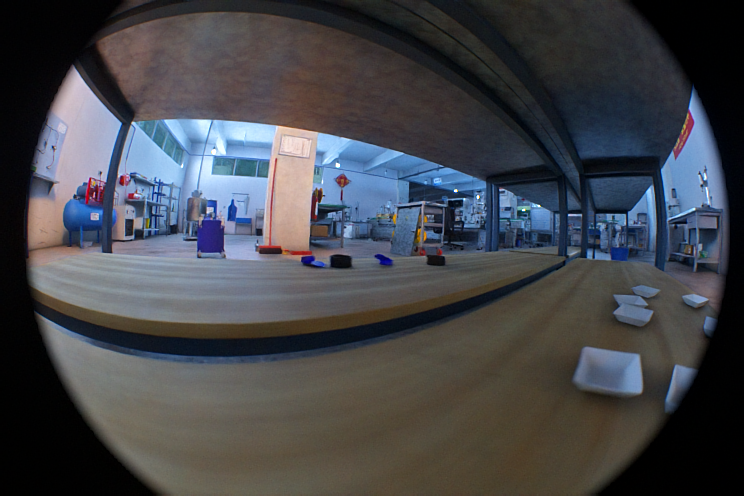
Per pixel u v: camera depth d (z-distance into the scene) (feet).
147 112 1.381
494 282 1.505
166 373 0.255
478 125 2.484
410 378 0.440
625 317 0.422
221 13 0.593
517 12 0.614
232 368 0.381
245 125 17.306
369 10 0.871
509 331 0.654
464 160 3.977
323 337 0.882
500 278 1.615
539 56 0.965
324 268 1.918
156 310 0.521
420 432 0.258
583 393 0.226
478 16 0.734
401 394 0.379
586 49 0.597
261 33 0.957
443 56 1.293
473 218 15.198
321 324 0.811
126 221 6.145
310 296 1.074
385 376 0.450
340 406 0.331
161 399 0.172
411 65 1.500
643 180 2.188
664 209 1.279
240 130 18.213
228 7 0.505
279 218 8.499
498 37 0.841
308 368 0.457
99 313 0.278
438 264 2.319
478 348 0.565
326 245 13.920
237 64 1.256
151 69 0.758
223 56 1.084
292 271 1.676
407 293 1.227
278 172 8.366
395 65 1.519
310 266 1.972
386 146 3.607
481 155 3.575
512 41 0.924
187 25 0.534
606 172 2.443
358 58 1.432
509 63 1.070
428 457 0.194
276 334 0.714
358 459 0.194
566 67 0.930
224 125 16.430
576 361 0.358
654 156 1.225
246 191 23.297
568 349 0.434
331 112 2.433
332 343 0.904
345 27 0.934
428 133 2.957
